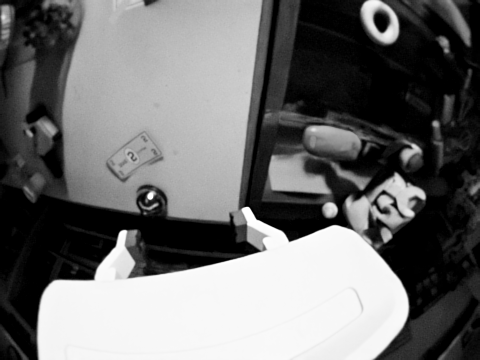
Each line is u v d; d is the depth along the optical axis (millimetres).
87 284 57
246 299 64
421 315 1103
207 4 155
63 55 148
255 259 83
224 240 1626
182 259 1520
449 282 1316
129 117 267
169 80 232
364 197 328
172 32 180
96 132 278
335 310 58
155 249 1528
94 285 58
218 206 432
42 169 286
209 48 204
